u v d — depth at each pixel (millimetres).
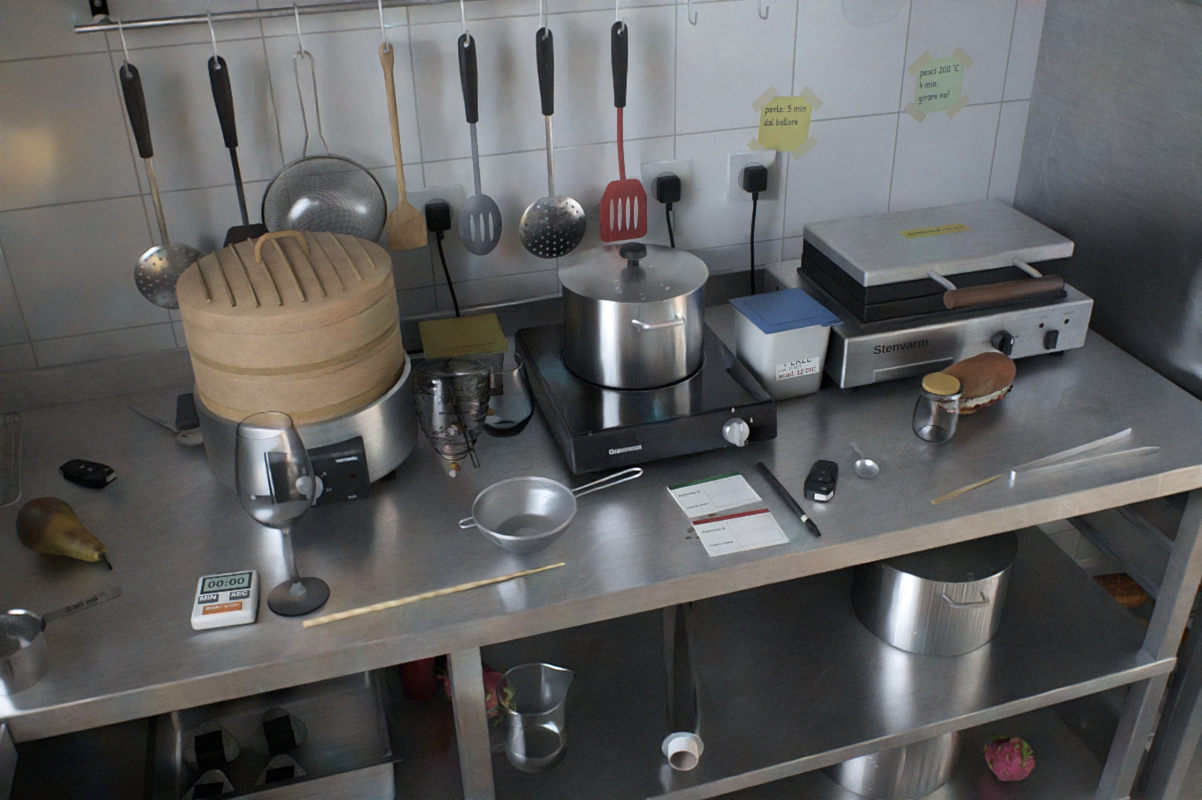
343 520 1366
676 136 1736
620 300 1439
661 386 1513
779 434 1522
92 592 1252
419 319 1737
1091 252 1796
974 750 1945
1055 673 1664
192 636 1185
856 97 1794
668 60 1672
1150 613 2075
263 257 1354
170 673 1136
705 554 1295
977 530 1367
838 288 1634
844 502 1380
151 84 1476
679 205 1785
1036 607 1796
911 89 1816
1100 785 1863
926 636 1681
